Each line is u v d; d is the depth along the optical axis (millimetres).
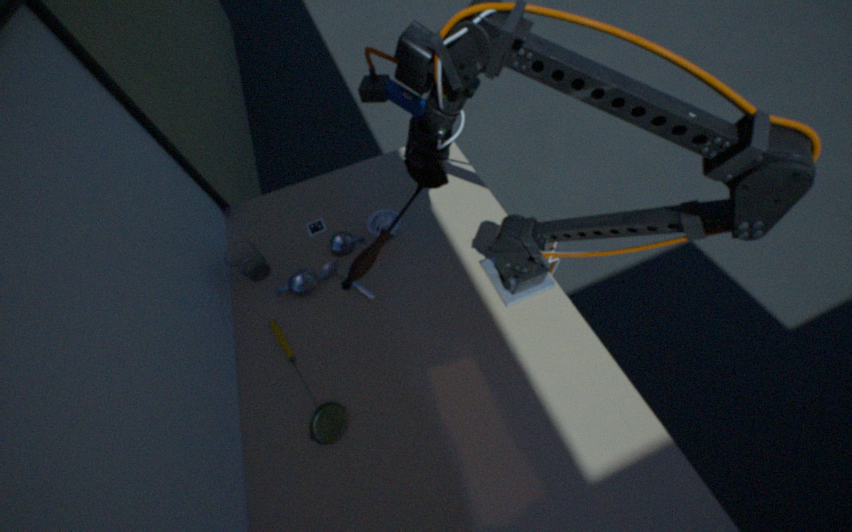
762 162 369
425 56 427
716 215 463
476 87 460
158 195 734
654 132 403
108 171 609
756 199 395
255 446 680
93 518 372
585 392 683
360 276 525
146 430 481
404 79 465
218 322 772
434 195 1014
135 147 719
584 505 586
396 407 697
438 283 848
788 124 369
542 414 668
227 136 1925
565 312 778
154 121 1167
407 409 693
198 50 2035
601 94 418
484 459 635
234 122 2194
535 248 654
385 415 690
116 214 587
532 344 744
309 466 653
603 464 616
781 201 386
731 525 557
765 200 392
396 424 680
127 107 736
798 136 371
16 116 468
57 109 547
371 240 941
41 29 578
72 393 401
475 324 780
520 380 705
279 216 1021
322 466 651
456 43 382
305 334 803
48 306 412
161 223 705
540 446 639
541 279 777
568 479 608
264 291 879
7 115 455
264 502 628
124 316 519
